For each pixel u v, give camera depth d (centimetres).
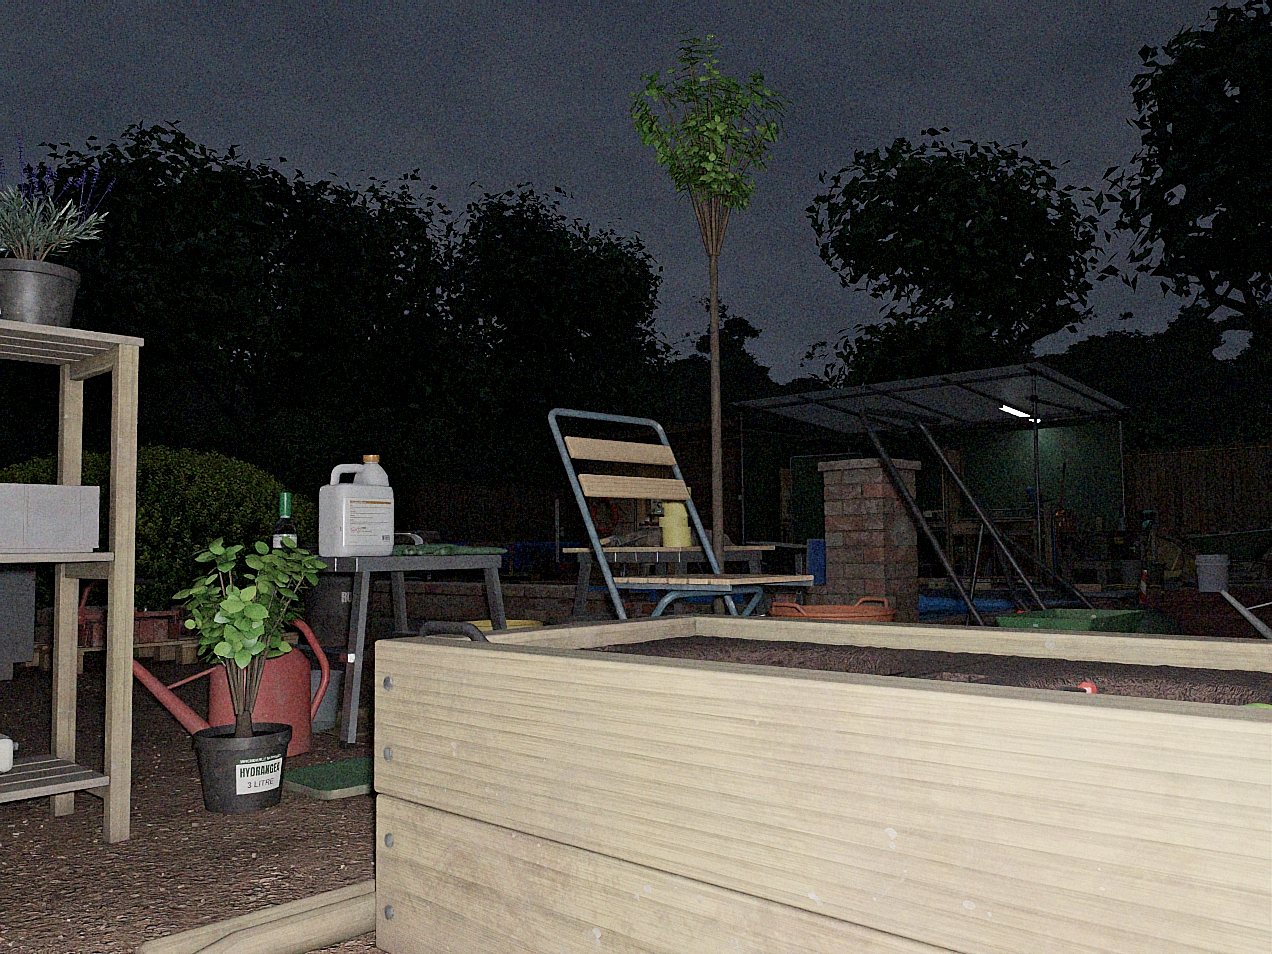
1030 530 1287.4
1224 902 67.7
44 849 183.0
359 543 283.7
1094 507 1504.1
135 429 192.0
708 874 97.1
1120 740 72.5
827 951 88.3
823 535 1459.1
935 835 81.7
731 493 1621.1
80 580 542.8
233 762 205.5
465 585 754.7
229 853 179.2
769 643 158.7
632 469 1763.4
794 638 160.4
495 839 118.9
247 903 153.6
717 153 330.7
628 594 635.8
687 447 1686.3
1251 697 103.0
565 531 2207.3
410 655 131.4
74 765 196.5
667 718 101.4
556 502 1768.0
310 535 652.1
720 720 96.9
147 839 188.5
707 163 323.6
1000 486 1602.6
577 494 234.4
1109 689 113.5
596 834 107.5
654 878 102.0
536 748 114.4
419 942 128.2
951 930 80.5
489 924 119.1
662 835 101.3
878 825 85.2
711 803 97.2
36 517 180.1
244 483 628.3
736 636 168.2
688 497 260.3
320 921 134.1
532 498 2144.3
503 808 117.8
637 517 1765.8
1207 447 1413.6
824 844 88.6
